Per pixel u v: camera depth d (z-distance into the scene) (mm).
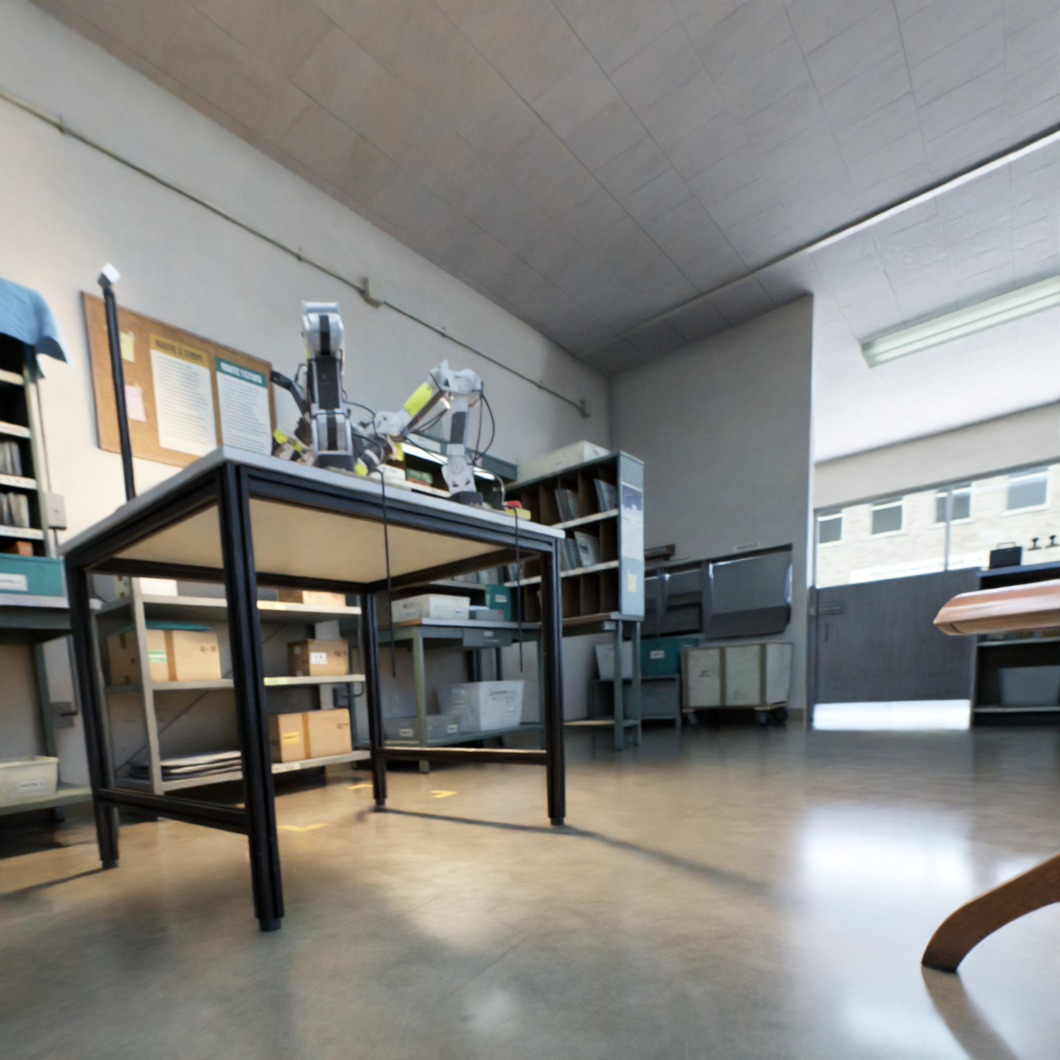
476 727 3760
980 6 2586
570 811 2080
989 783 2083
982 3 2575
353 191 3327
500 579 4120
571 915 1158
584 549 3738
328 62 2644
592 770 2980
